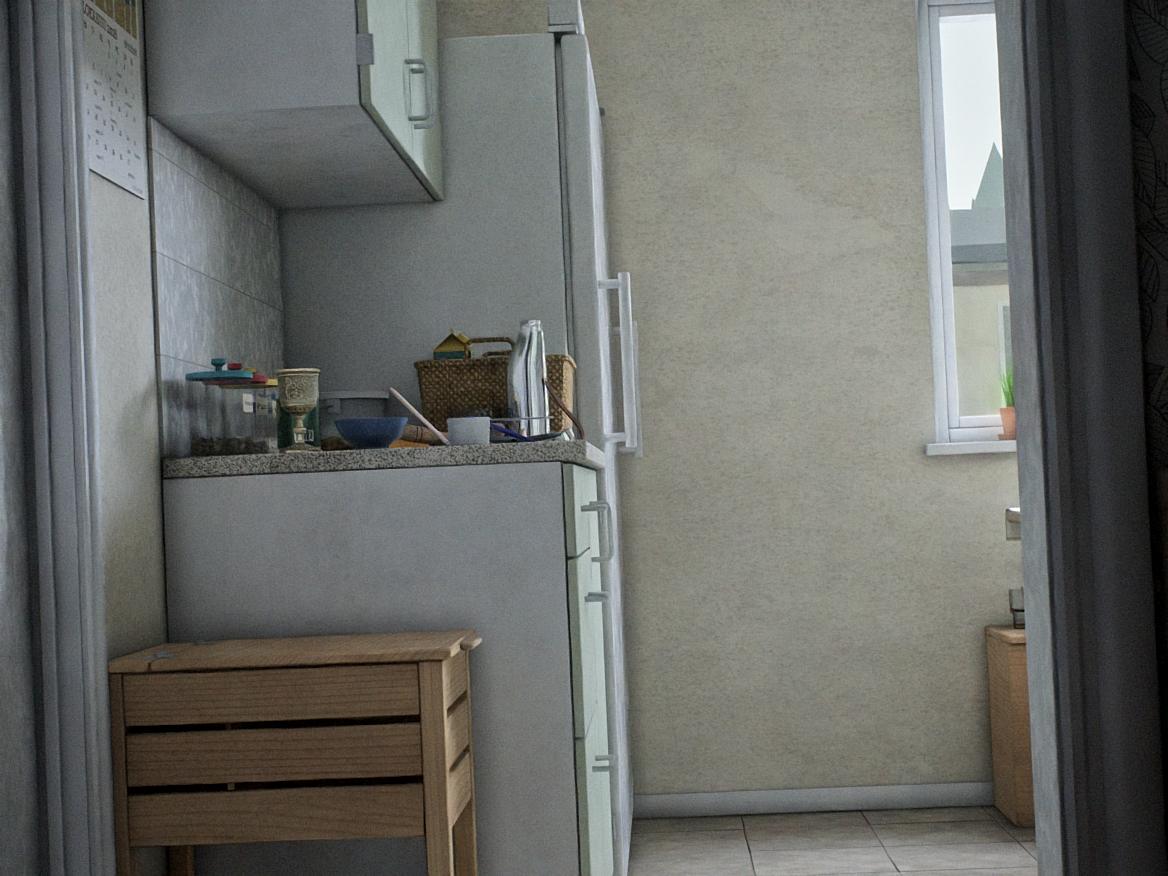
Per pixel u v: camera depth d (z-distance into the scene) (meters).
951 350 5.187
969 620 5.042
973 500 5.049
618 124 5.106
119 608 2.662
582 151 3.882
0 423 2.392
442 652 2.521
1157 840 1.417
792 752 5.052
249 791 2.531
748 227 5.087
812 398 5.070
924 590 5.048
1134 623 1.420
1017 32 1.462
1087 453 1.432
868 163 5.078
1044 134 1.436
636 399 5.018
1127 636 1.420
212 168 3.320
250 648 2.676
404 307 3.888
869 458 5.061
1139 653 1.420
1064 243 1.436
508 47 3.892
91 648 2.484
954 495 5.051
